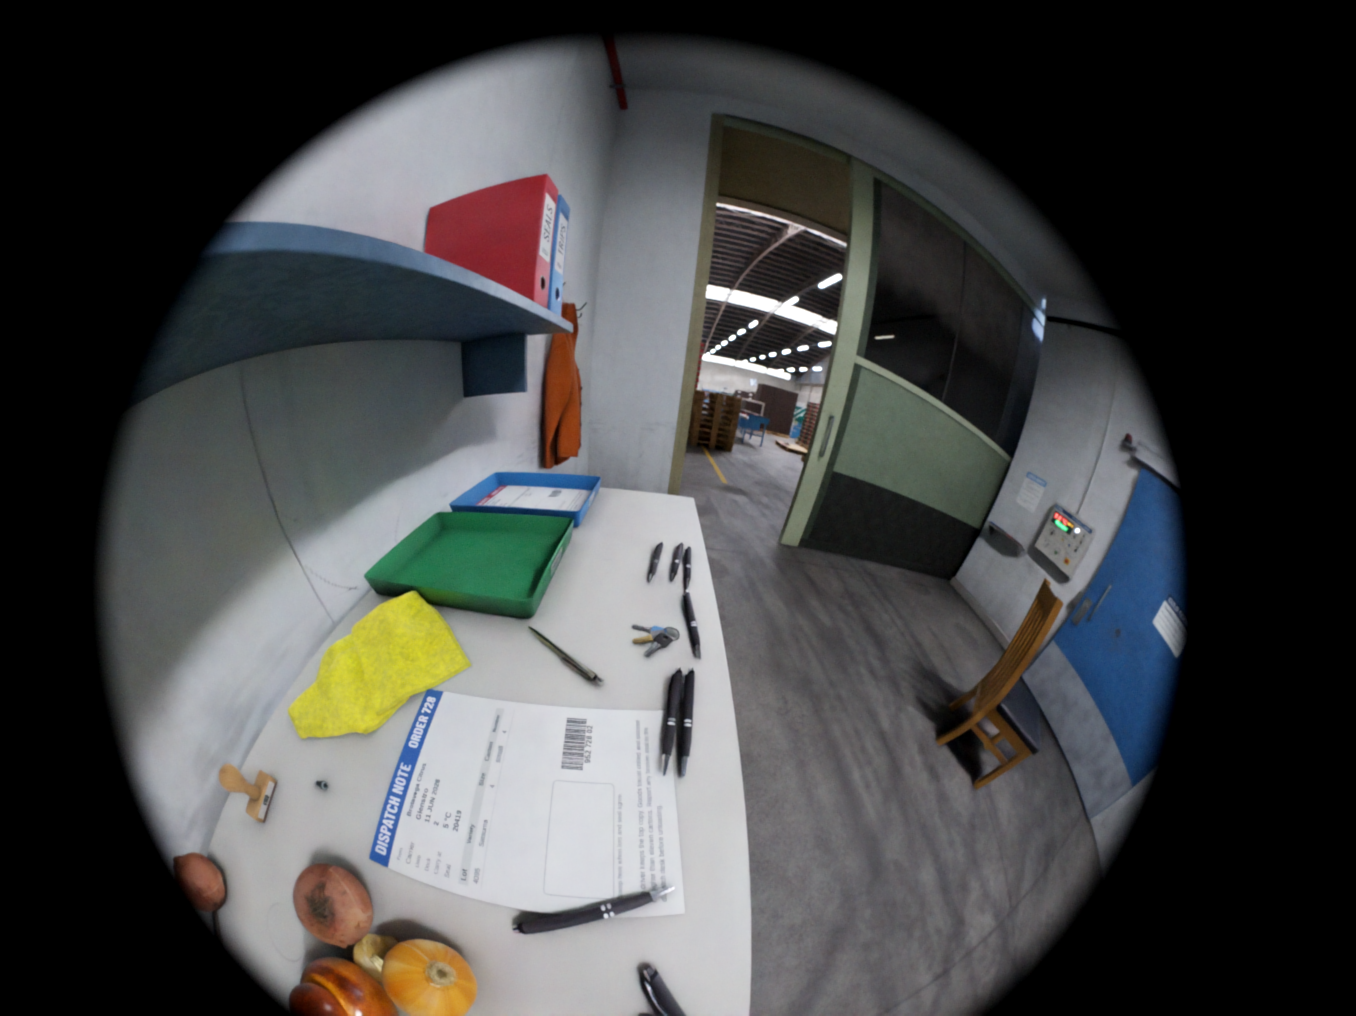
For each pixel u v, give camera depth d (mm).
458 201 207
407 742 234
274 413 169
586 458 2239
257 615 198
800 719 1248
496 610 394
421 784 204
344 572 380
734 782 251
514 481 814
